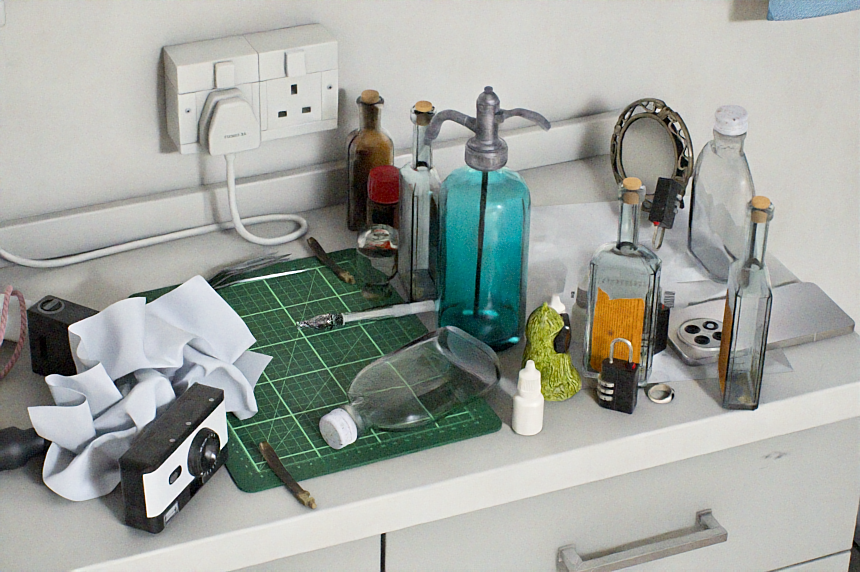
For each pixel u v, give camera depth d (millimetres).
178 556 1529
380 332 1765
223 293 1812
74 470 1555
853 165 2204
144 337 1608
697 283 1847
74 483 1559
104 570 1509
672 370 1730
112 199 1874
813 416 1719
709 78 2071
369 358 1731
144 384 1560
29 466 1602
